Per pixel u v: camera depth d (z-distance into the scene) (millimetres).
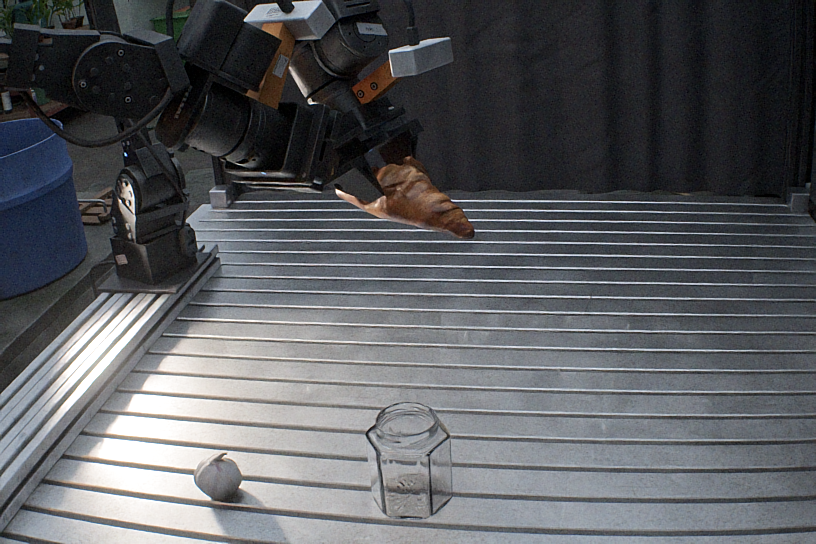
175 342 1168
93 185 4515
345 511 821
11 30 5509
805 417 883
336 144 805
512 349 1089
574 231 1417
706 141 1505
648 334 1094
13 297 2426
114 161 4929
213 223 1586
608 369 1019
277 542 785
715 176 1525
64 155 2513
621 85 1493
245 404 1012
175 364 1112
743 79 1424
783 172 1468
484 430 927
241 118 663
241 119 663
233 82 652
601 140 1531
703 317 1120
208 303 1275
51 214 2443
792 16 1331
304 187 715
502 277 1277
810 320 1071
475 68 1528
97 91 596
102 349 1080
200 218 1617
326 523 806
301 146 695
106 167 4825
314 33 678
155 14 7441
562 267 1292
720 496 779
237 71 639
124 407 1021
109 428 980
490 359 1064
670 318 1117
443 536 776
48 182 2407
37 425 921
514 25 1473
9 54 570
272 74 695
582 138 1547
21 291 2417
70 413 951
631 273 1253
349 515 815
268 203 1662
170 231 1253
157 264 1236
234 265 1408
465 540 768
